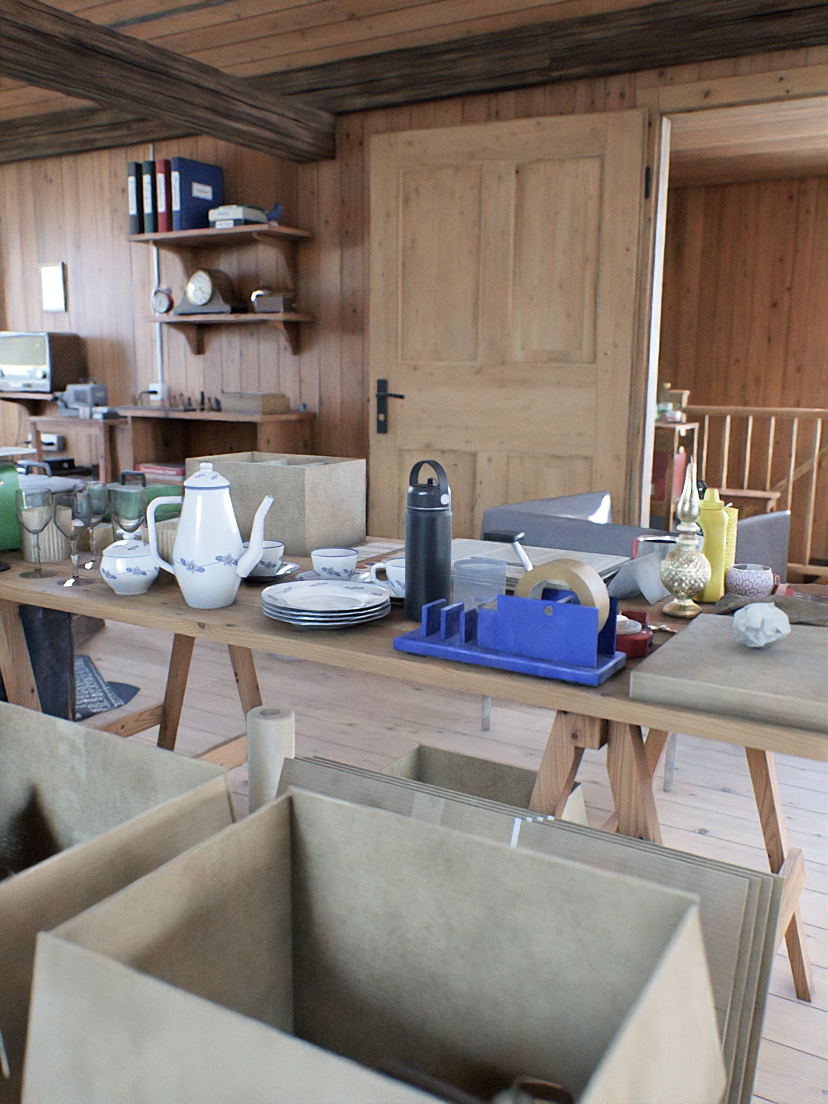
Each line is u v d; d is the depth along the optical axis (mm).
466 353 3706
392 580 1649
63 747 1143
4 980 781
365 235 4016
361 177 3984
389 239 3742
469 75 3628
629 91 3387
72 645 2742
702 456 5520
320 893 965
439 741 3077
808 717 1086
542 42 3468
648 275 3436
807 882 2253
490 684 1271
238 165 4291
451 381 3741
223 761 2306
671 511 5223
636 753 1265
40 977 709
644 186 3384
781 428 6201
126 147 4609
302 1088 595
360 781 1449
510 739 3099
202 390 4600
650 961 798
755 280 6144
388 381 3842
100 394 4570
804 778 2826
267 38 3903
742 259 6164
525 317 3592
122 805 1102
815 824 2541
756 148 5179
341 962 966
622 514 3586
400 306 3780
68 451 5143
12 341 4887
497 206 3559
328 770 1480
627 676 1275
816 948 1995
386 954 935
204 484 1569
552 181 3472
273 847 949
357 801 1444
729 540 1761
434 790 1407
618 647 1355
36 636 2561
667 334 6478
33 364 4834
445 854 883
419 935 912
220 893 885
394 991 938
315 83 3973
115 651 4000
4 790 1219
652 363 3537
